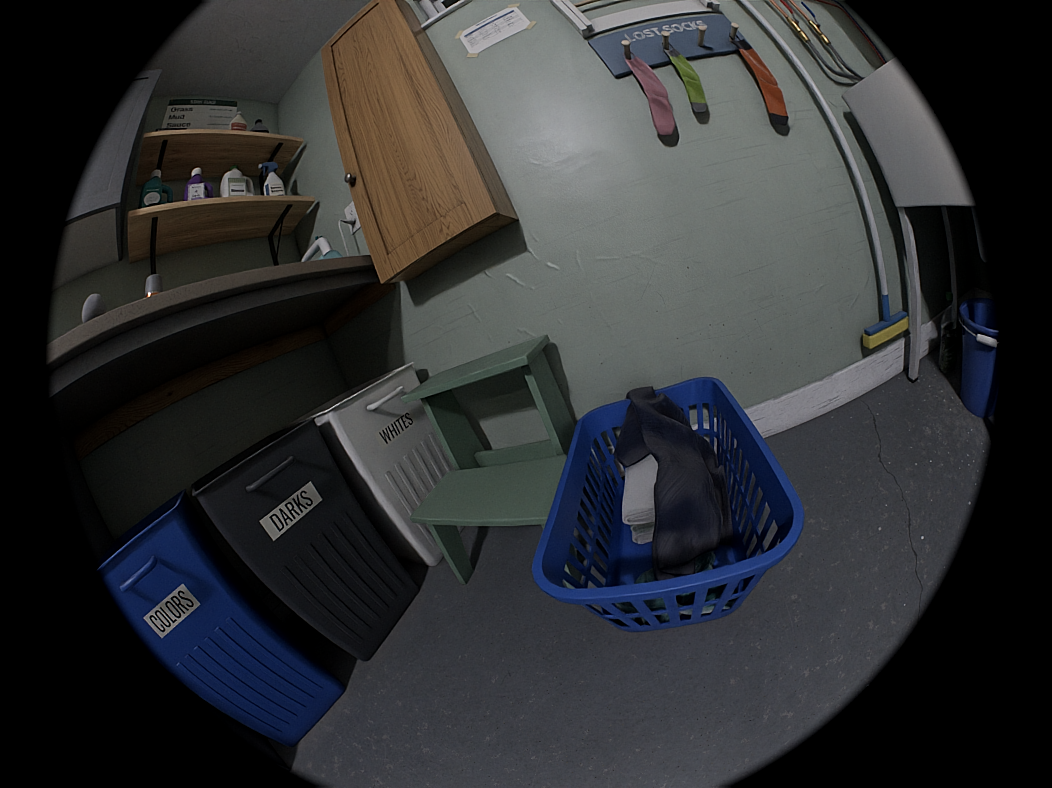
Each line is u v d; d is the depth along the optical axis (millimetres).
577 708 235
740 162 495
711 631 283
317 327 1070
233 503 322
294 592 347
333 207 919
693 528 451
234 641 159
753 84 383
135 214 215
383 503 669
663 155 562
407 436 806
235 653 140
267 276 468
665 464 561
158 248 397
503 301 816
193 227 493
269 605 477
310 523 461
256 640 203
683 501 476
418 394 707
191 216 448
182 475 421
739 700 123
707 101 463
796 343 572
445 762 127
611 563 518
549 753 148
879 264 357
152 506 271
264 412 784
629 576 494
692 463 558
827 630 126
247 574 480
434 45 600
